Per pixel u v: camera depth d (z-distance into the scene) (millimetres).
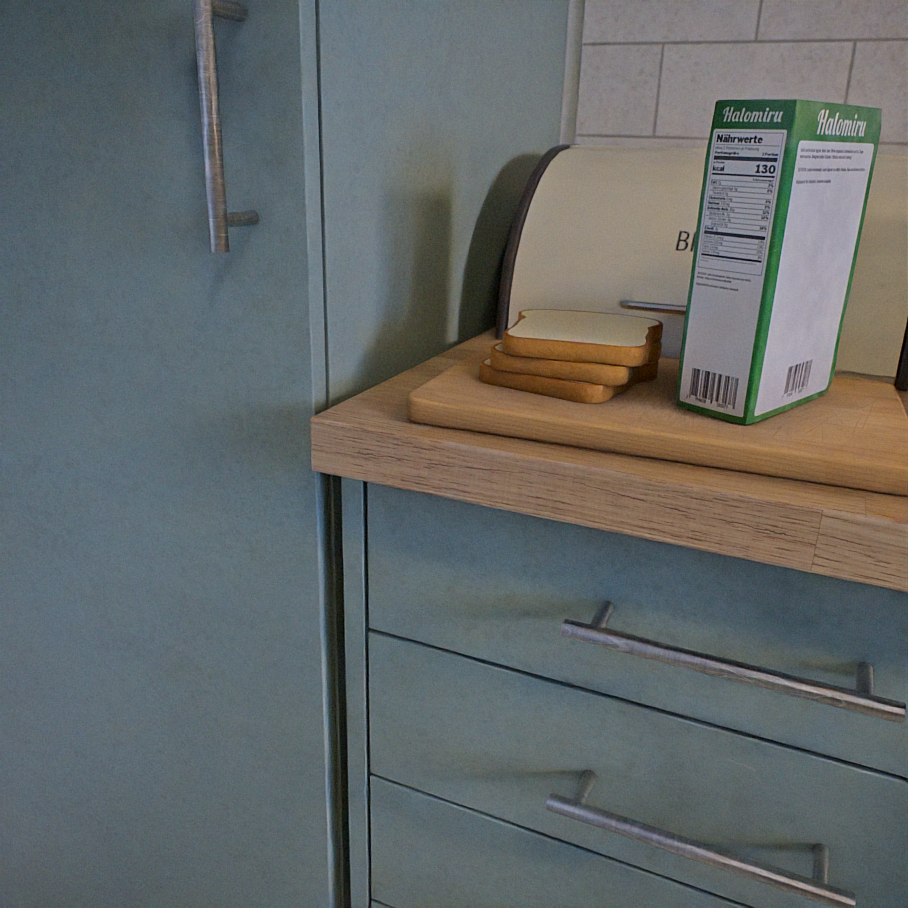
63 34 605
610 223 769
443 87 719
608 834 631
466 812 683
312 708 718
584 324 612
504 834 674
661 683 571
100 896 957
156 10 567
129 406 694
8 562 829
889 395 600
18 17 616
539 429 534
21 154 656
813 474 482
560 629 591
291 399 624
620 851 631
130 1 573
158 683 793
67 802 923
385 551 633
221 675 753
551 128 993
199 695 774
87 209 647
